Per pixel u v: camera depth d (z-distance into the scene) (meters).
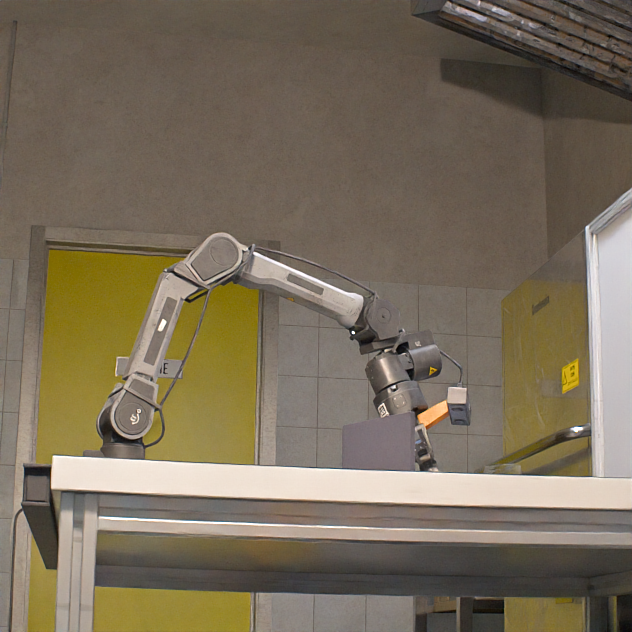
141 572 2.497
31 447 5.082
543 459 3.246
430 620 5.180
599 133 5.100
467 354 5.470
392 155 5.627
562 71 4.079
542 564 2.270
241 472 1.379
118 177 5.405
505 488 1.422
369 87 5.686
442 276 5.533
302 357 5.351
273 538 1.381
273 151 5.543
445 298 5.512
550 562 2.223
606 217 2.755
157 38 5.580
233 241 2.033
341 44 5.669
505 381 3.592
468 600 3.975
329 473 1.394
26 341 5.173
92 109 5.456
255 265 2.059
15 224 5.286
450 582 2.591
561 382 3.155
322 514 1.393
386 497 1.398
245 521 1.386
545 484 1.431
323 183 5.545
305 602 5.117
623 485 1.446
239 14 5.413
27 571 5.024
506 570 2.425
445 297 5.513
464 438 5.382
